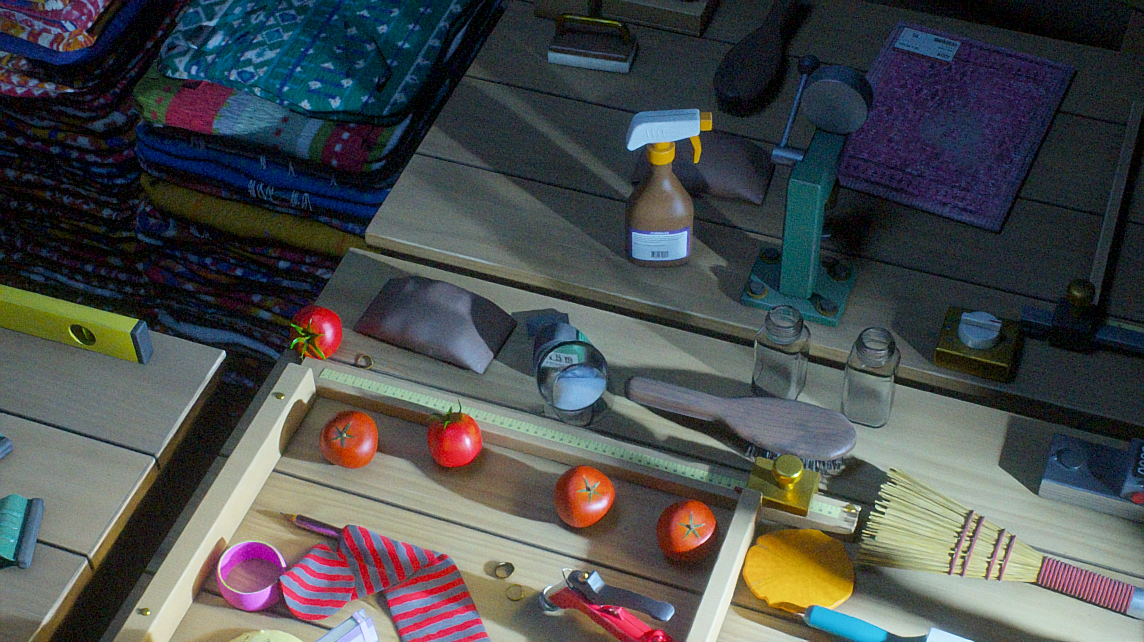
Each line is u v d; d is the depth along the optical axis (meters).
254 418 1.982
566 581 1.799
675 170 2.289
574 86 2.463
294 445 2.019
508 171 2.349
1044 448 1.987
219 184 2.607
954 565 1.854
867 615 1.846
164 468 2.025
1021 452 1.985
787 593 1.846
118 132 2.805
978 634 1.827
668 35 2.533
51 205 2.988
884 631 1.792
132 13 2.735
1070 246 2.227
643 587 1.876
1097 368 2.090
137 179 2.895
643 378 2.001
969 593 1.860
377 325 2.102
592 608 1.797
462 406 2.022
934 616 1.843
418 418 2.028
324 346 2.074
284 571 1.876
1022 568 1.851
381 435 2.026
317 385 2.053
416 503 1.959
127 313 3.148
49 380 2.042
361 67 2.545
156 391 2.027
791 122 2.143
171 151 2.598
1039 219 2.261
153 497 2.017
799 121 2.400
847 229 2.258
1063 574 1.838
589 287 2.203
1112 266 2.202
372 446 1.967
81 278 3.110
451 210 2.302
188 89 2.566
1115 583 1.829
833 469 1.976
